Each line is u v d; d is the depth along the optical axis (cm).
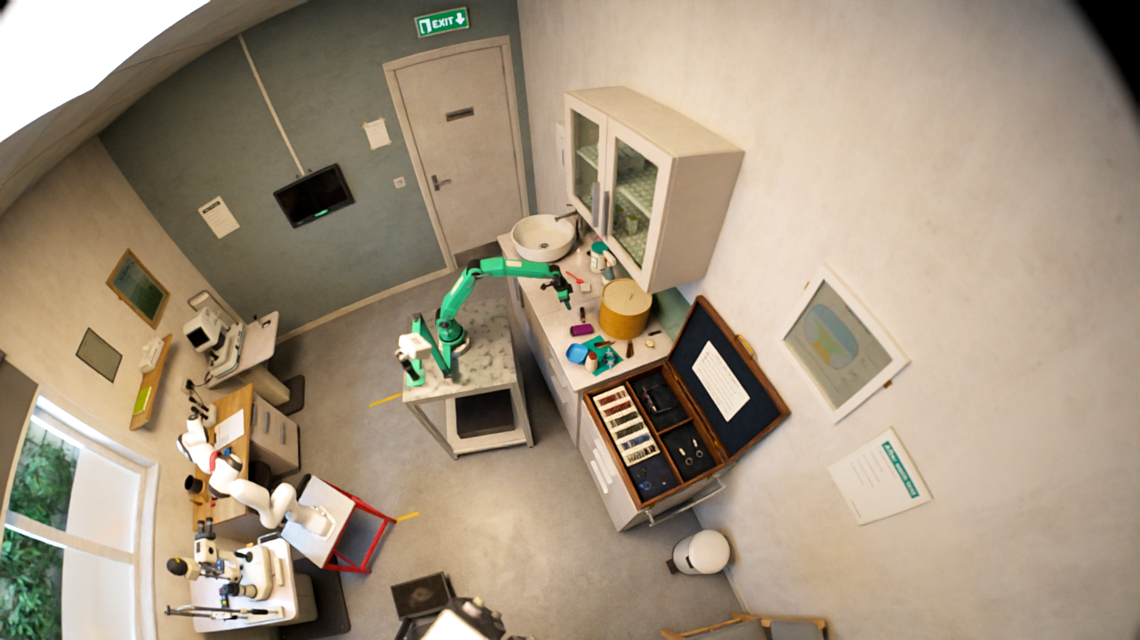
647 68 106.0
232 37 109.7
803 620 113.0
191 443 126.9
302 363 306.9
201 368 208.5
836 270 75.1
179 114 125.9
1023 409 32.5
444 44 177.8
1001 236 30.1
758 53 63.1
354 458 253.6
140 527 119.5
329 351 311.4
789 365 105.5
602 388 171.8
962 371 46.8
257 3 71.3
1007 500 36.5
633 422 165.6
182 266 199.6
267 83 146.9
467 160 261.9
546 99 202.3
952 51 21.5
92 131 75.8
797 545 122.1
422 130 226.7
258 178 195.4
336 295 314.9
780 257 93.3
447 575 208.0
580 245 222.9
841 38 40.9
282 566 137.1
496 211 314.1
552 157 238.2
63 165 70.4
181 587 124.7
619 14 100.0
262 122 165.9
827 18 40.4
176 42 56.2
